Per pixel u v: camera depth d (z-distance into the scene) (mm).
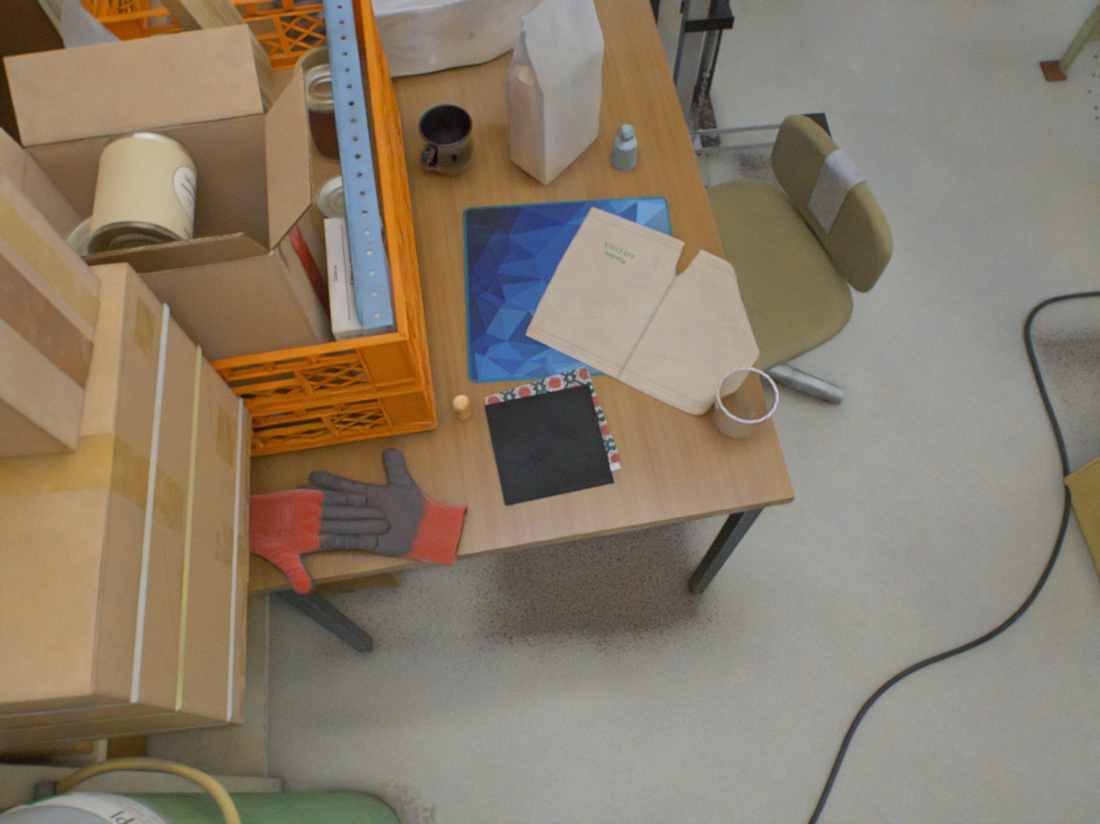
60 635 672
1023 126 2468
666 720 1876
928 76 2540
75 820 711
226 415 1023
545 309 1409
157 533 805
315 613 1520
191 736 1758
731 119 2486
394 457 1300
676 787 1825
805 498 2060
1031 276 2282
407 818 1807
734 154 2439
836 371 2183
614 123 1554
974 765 1834
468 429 1336
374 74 1226
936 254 2310
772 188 1902
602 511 1285
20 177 952
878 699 1887
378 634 1951
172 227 900
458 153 1448
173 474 854
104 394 751
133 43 961
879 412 2140
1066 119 2477
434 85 1592
